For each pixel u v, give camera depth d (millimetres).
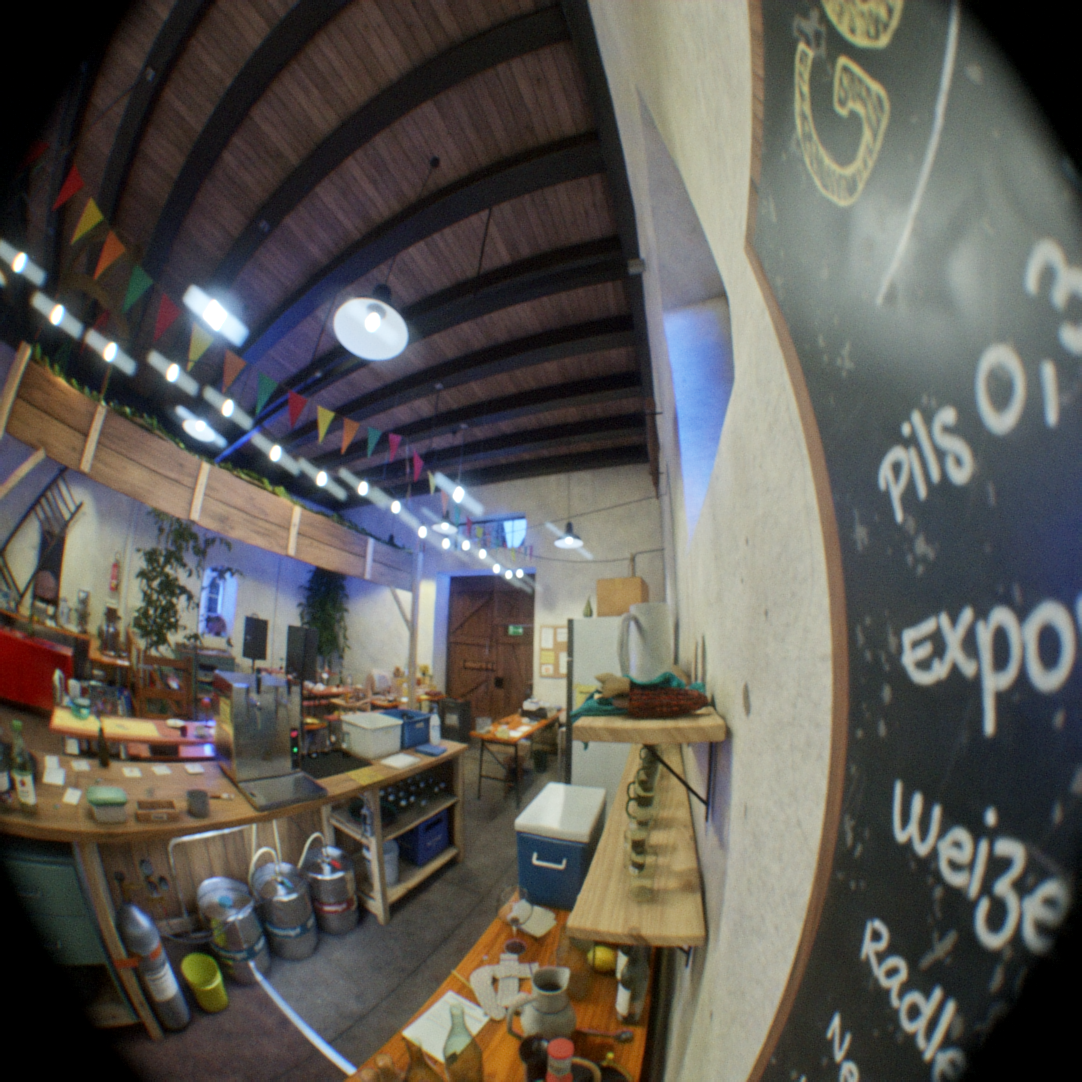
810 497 198
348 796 1438
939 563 53
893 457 73
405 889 1717
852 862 71
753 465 330
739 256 255
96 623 2377
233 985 480
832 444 116
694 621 988
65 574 1780
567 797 1377
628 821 813
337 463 6187
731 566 469
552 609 6239
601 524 6284
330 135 1496
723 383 1309
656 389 3184
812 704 187
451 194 2081
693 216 1099
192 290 2206
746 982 168
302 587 7558
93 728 726
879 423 79
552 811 1239
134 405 3135
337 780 1523
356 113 1380
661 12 174
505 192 2103
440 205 2153
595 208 2393
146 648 2492
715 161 234
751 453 332
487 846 2672
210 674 4546
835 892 74
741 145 166
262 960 696
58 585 1639
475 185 2030
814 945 73
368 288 3024
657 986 1072
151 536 3737
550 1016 429
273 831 1351
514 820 3238
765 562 312
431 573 7263
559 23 973
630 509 6172
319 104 1247
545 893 1045
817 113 53
